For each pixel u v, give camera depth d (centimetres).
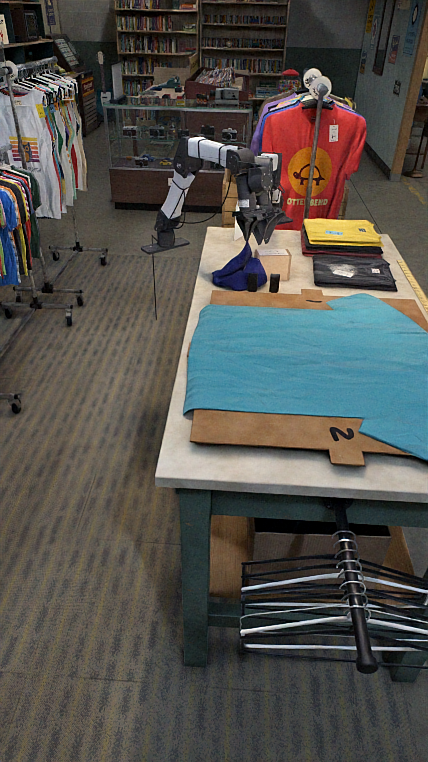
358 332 149.4
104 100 882.1
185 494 113.1
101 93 877.3
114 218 499.7
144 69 851.2
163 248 203.8
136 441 241.8
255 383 127.8
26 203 262.2
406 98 587.3
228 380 128.6
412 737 144.8
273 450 112.4
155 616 172.2
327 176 242.7
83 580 182.5
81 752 140.3
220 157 164.9
